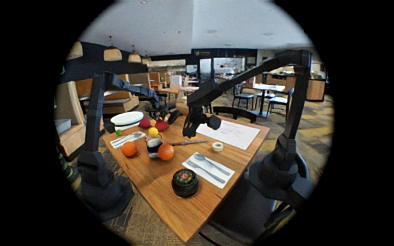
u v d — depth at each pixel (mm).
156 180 469
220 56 10525
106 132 2525
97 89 359
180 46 7082
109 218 308
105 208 333
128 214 969
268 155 424
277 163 401
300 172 484
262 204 600
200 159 568
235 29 5303
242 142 693
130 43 5348
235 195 670
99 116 360
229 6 3161
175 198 395
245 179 773
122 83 423
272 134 2193
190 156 601
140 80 5423
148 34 4333
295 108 327
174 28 3922
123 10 2278
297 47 8058
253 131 809
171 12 2725
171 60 10528
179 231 296
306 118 2808
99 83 361
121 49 6375
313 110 3359
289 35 5436
